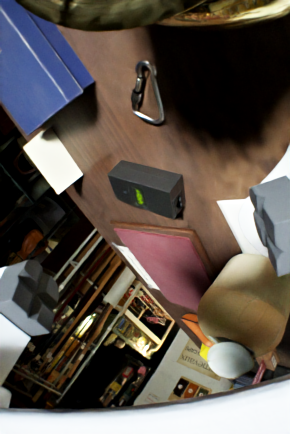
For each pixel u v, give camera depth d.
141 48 0.199
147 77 0.220
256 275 0.281
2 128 1.476
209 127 0.225
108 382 7.724
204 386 1.824
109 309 2.101
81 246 2.019
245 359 0.278
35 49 0.205
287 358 0.510
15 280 0.069
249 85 0.176
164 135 0.262
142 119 0.252
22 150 1.583
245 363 0.279
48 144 0.368
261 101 0.180
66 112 0.319
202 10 0.079
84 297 1.947
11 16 0.186
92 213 0.501
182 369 2.041
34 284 0.074
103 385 7.712
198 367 1.985
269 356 0.495
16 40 0.201
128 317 2.350
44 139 0.363
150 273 0.525
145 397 1.987
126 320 2.406
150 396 1.974
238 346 0.283
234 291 0.275
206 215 0.318
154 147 0.282
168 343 6.143
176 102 0.224
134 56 0.209
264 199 0.056
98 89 0.261
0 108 1.437
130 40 0.198
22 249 1.846
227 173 0.252
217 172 0.259
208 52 0.173
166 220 0.376
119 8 0.057
